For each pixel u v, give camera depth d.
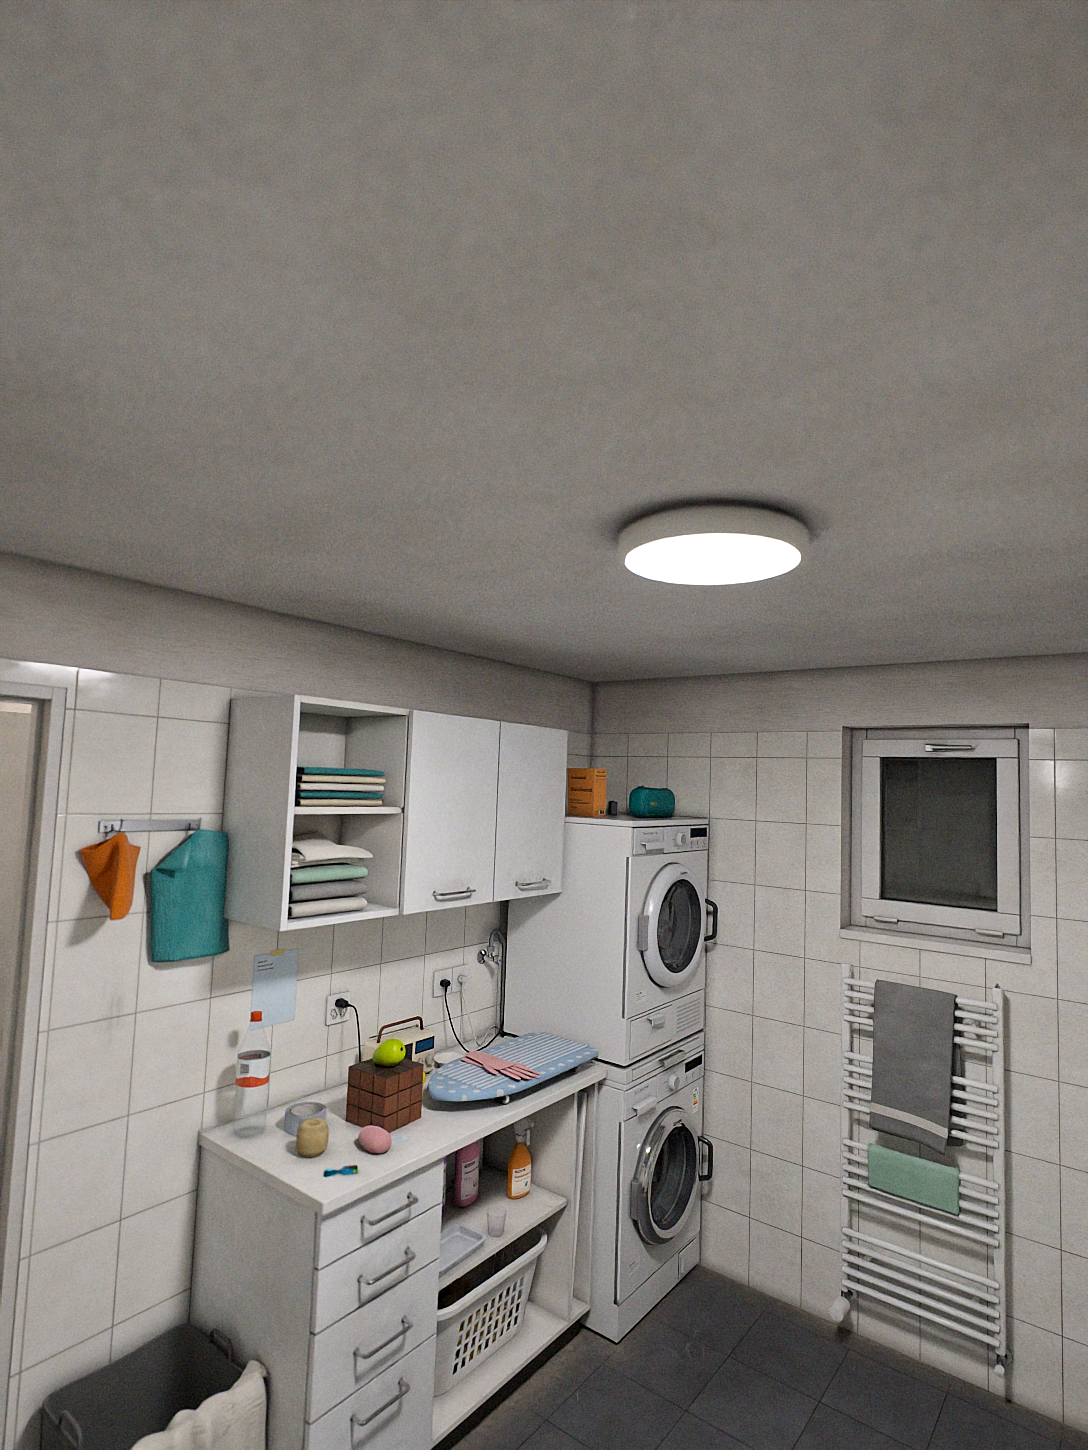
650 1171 2.745
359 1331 1.893
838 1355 2.647
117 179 0.647
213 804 2.177
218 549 1.707
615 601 2.051
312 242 0.715
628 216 0.668
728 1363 2.591
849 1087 2.763
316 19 0.504
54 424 1.114
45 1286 1.830
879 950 2.815
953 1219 2.608
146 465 1.251
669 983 2.881
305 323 0.843
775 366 0.894
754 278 0.743
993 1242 2.452
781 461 1.150
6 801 3.074
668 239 0.694
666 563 1.468
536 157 0.609
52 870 1.857
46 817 1.853
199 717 2.150
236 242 0.719
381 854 2.368
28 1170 1.807
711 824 3.247
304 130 0.591
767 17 0.492
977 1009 2.616
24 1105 1.806
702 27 0.500
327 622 2.469
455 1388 2.287
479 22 0.502
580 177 0.627
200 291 0.794
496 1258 2.784
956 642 2.424
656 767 3.424
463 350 0.885
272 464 1.229
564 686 3.489
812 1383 2.516
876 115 0.560
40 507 1.473
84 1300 1.895
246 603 2.236
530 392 0.974
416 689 2.789
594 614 2.215
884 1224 2.732
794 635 2.407
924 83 0.534
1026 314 0.782
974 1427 2.363
